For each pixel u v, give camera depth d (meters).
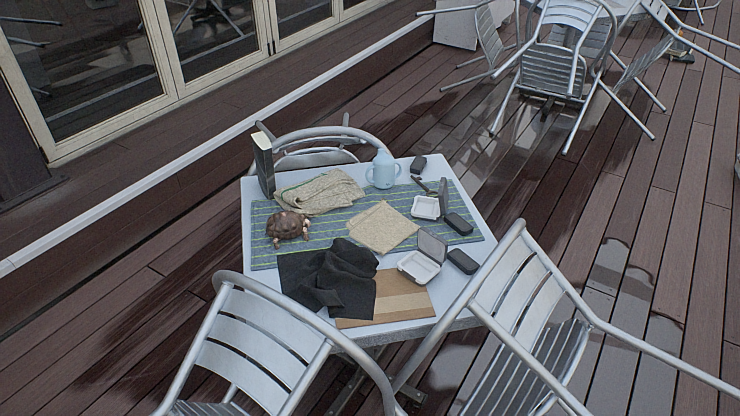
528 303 1.174
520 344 1.097
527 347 1.115
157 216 2.434
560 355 1.263
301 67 3.378
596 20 2.874
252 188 1.529
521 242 1.260
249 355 1.044
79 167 2.404
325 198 1.452
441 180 1.375
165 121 2.771
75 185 2.288
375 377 1.057
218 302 1.129
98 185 2.289
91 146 2.518
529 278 1.196
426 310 1.150
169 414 1.069
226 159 2.716
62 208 2.160
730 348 1.934
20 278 1.941
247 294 1.115
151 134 2.657
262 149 1.375
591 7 2.801
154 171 2.382
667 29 2.894
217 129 2.704
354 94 3.656
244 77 3.243
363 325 1.116
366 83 3.752
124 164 2.428
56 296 2.107
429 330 1.136
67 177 2.316
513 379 1.378
